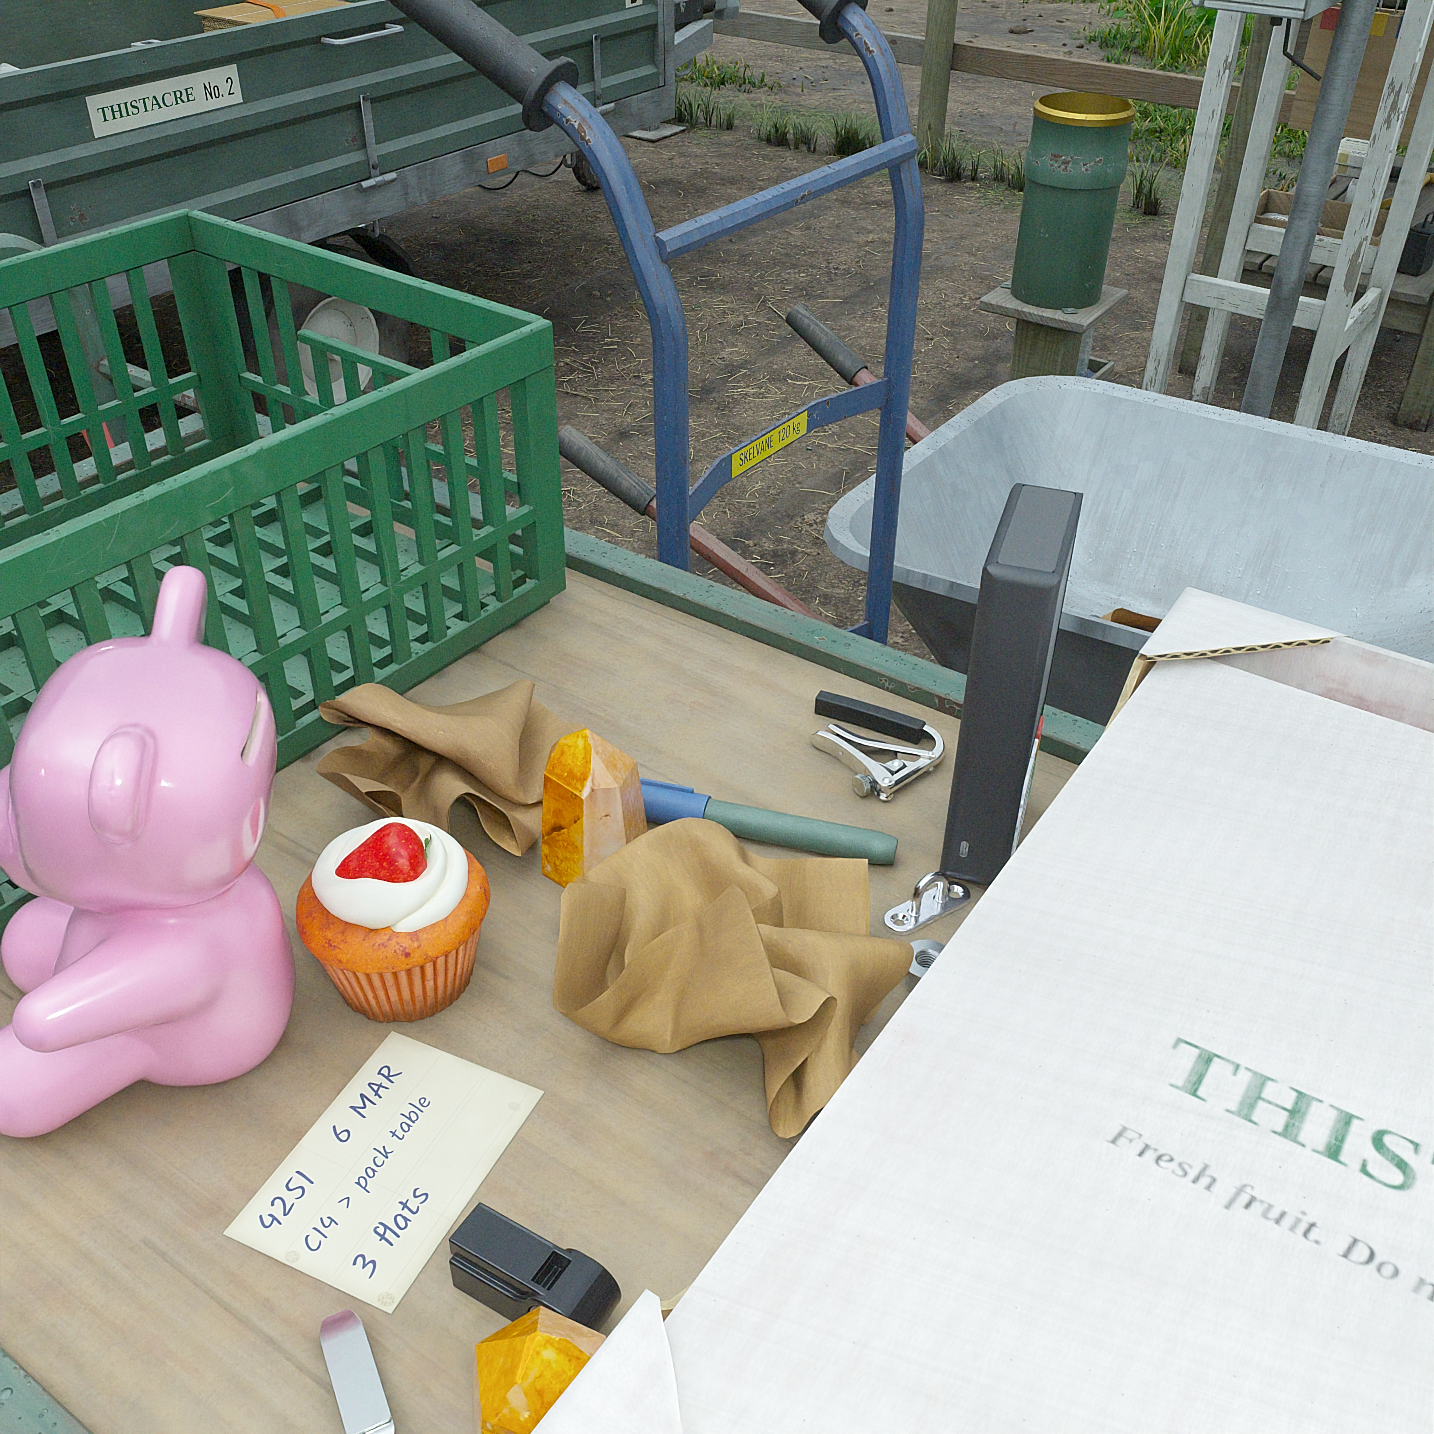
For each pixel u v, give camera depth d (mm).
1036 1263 355
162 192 2401
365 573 841
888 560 1379
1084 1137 386
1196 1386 330
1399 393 3310
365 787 605
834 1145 384
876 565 1383
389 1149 517
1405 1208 369
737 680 761
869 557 1389
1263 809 500
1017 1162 380
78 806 435
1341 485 1728
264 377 893
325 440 628
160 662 470
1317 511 1746
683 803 653
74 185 2268
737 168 4752
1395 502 1695
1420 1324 343
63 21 3369
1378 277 2832
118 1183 504
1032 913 457
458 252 4035
